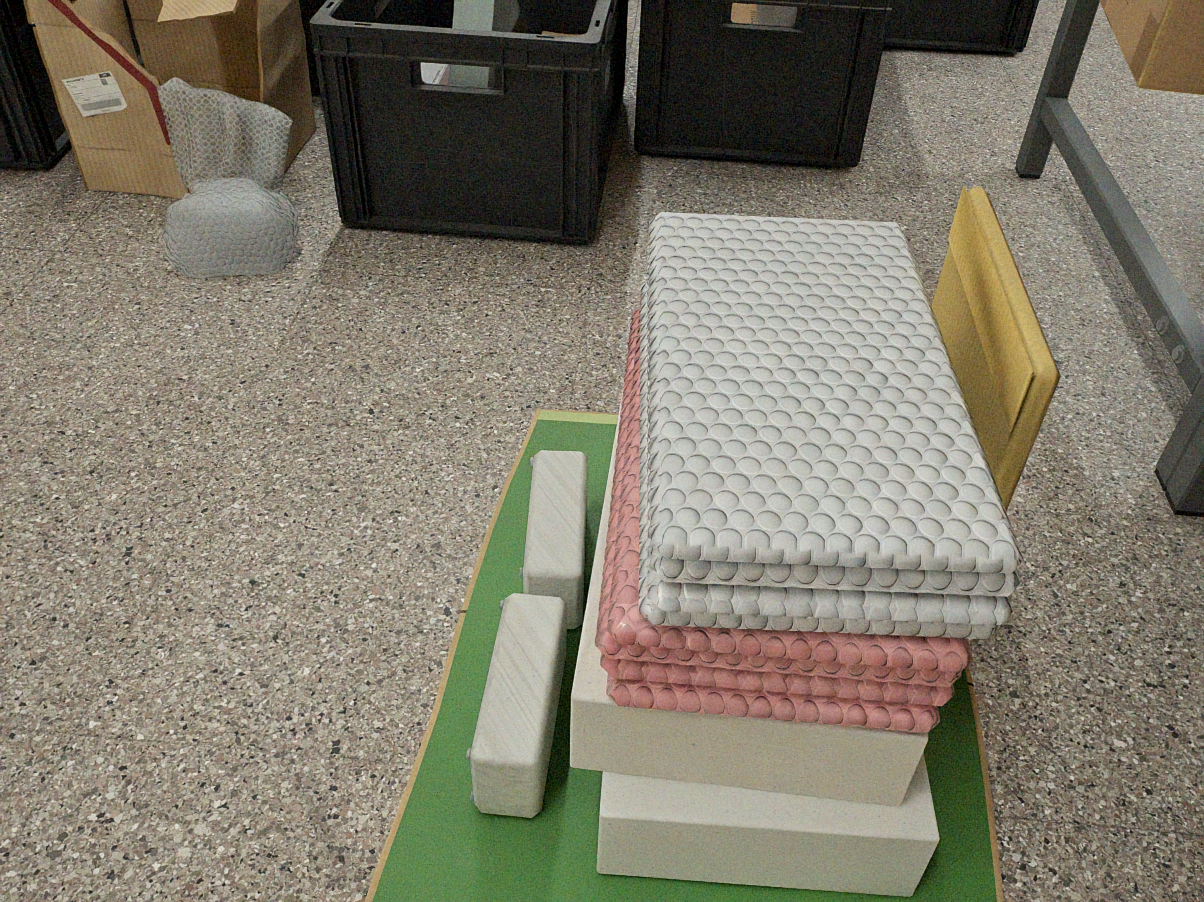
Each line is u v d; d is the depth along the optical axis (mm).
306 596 1089
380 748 958
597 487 793
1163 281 1328
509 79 1469
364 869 873
